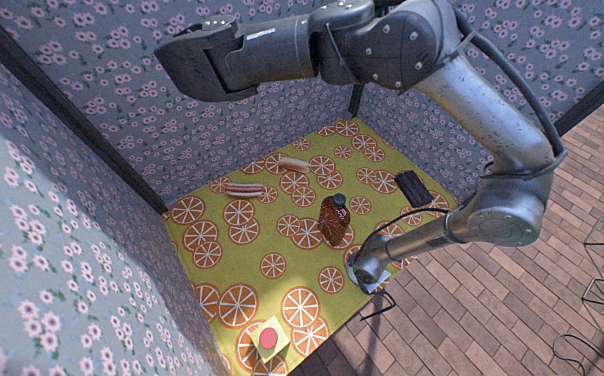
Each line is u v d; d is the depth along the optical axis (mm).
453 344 1302
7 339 155
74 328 209
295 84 748
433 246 387
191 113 606
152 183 682
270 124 804
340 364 1233
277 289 641
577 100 482
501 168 258
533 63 508
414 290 1450
